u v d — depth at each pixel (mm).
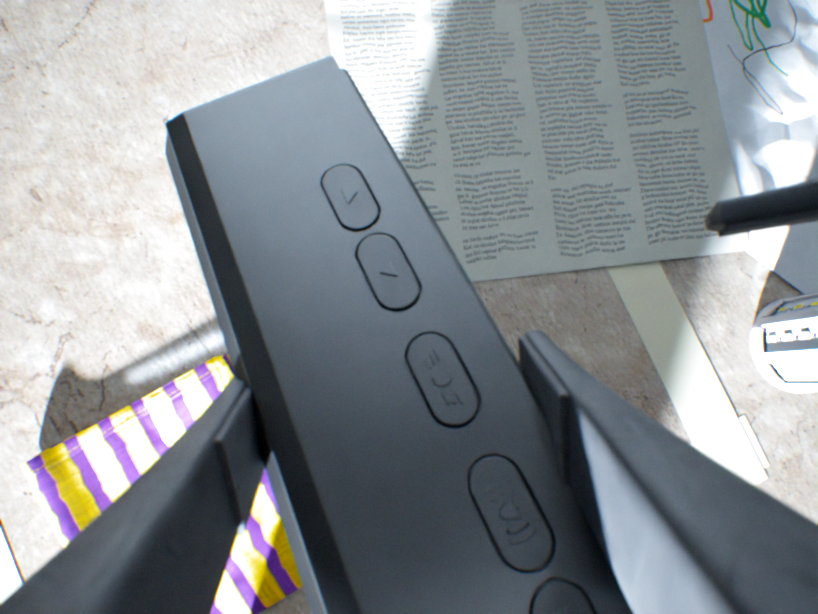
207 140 118
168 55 292
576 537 79
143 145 283
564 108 305
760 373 301
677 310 301
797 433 298
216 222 108
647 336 297
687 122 312
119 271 273
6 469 255
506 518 80
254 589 254
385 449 86
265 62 297
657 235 302
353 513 82
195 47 294
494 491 82
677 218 304
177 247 278
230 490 80
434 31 308
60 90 283
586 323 294
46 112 281
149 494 64
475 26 310
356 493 83
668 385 294
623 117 308
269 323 97
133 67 289
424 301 98
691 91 316
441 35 308
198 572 67
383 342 95
